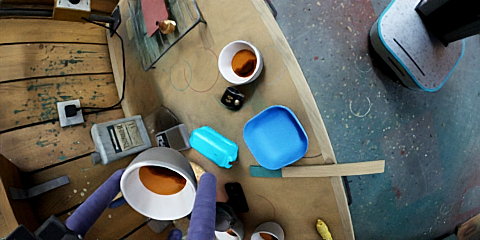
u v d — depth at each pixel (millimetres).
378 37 636
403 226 835
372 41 733
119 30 513
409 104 770
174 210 155
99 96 516
